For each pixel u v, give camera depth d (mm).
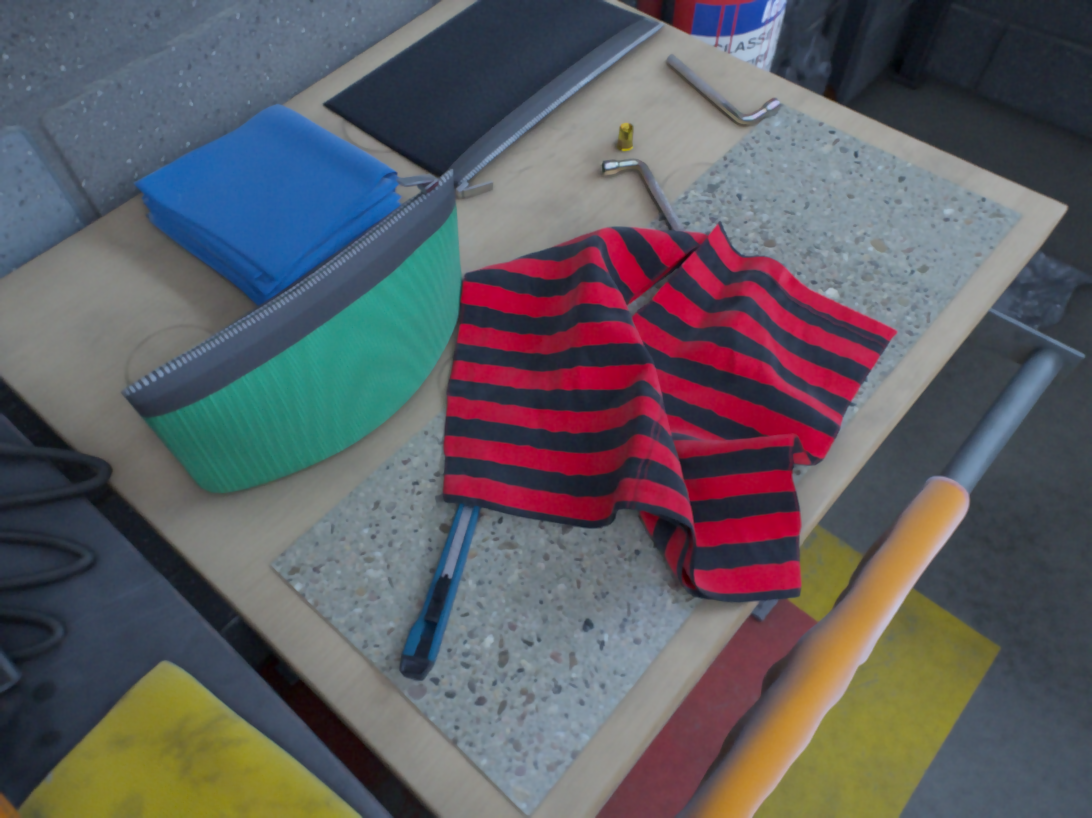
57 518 543
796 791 1277
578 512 552
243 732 461
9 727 476
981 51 2040
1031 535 1486
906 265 661
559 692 494
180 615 506
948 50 2087
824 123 751
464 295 634
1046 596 1428
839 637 603
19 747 470
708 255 649
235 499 569
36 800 451
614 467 553
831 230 683
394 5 844
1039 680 1357
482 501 550
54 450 560
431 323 593
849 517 1511
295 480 575
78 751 463
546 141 752
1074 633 1395
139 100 698
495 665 503
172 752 459
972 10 2002
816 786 1280
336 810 434
